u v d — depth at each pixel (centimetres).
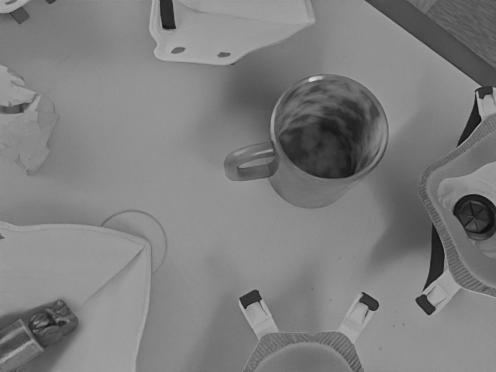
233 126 41.1
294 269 38.1
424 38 74.6
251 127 41.2
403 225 39.3
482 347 36.9
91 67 42.2
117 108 41.3
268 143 32.0
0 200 38.9
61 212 38.8
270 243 38.6
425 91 42.5
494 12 131.4
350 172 39.2
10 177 39.5
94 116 41.0
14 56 42.3
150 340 36.4
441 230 33.6
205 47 37.4
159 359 36.1
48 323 33.4
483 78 73.1
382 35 43.9
